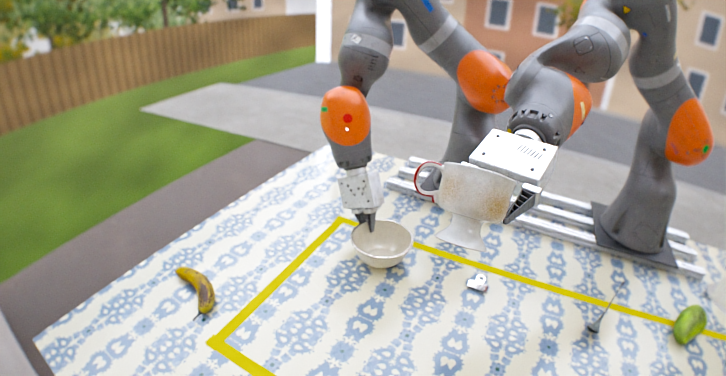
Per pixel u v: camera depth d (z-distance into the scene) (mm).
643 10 592
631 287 812
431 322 725
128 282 740
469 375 609
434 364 631
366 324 713
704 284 803
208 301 695
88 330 598
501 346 668
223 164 2965
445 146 3545
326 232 987
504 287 823
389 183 1210
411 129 3923
